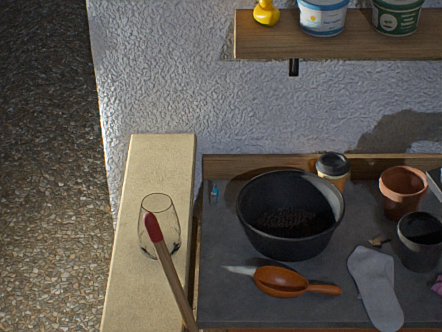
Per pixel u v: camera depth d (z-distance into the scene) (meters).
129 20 2.029
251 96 2.148
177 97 2.154
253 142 2.232
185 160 2.124
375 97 2.145
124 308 1.760
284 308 1.932
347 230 2.122
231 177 2.267
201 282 1.997
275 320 1.906
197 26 2.035
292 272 1.966
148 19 2.025
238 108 2.170
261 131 2.210
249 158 2.230
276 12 1.906
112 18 2.026
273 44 1.876
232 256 2.060
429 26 1.925
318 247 2.018
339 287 1.952
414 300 1.945
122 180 2.311
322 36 1.893
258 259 2.051
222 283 1.993
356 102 2.154
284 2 1.994
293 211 2.161
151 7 2.008
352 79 2.115
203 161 2.237
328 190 2.105
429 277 1.998
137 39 2.058
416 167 2.239
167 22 2.030
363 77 2.111
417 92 2.134
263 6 1.929
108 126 2.208
